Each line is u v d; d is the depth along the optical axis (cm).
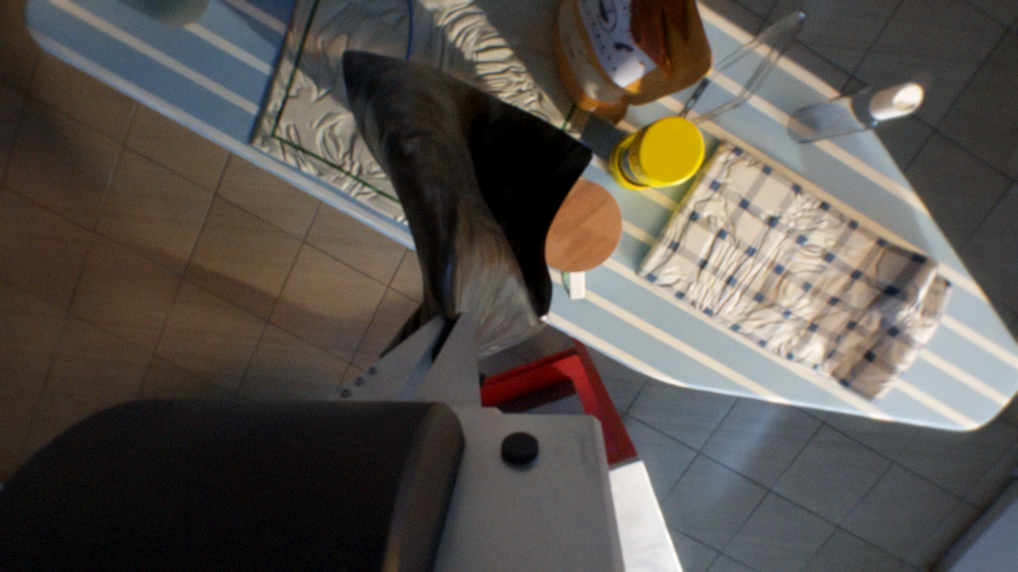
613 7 30.9
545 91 47.3
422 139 24.9
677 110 47.4
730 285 50.7
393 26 46.2
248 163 135.0
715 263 50.2
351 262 141.1
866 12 122.4
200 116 48.6
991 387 53.6
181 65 47.5
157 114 132.4
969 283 50.9
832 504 156.6
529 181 39.9
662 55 28.3
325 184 50.0
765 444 152.0
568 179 34.4
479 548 5.5
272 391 151.6
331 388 150.9
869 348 51.2
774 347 52.4
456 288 17.7
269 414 5.5
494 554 5.4
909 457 152.0
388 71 32.3
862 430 150.1
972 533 156.0
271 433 5.1
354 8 45.9
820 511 157.4
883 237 49.9
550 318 52.9
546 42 46.2
